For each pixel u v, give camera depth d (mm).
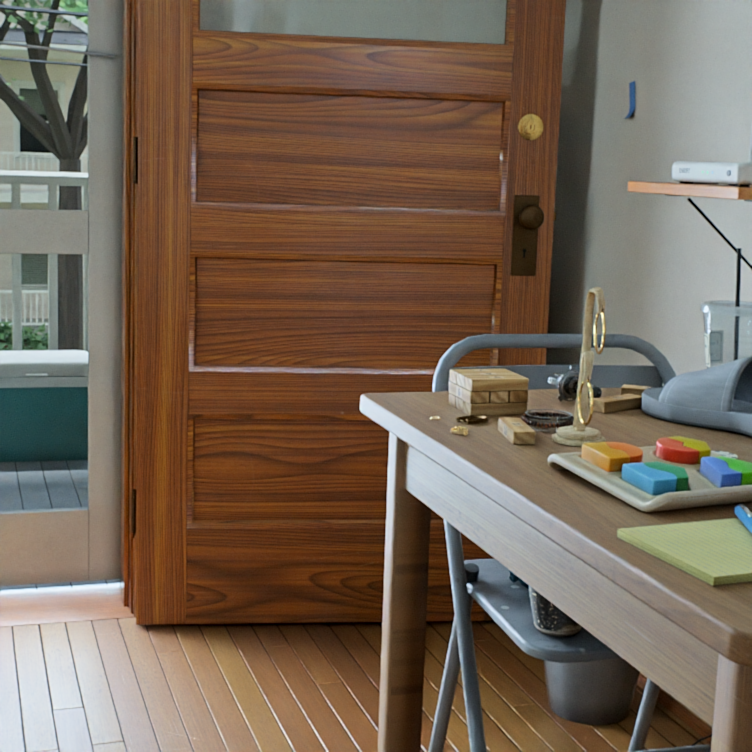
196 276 2787
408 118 2790
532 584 1292
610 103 2806
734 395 1632
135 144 2722
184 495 2848
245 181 2768
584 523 1130
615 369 2024
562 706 2491
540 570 1274
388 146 2794
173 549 2865
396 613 1696
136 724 2407
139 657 2725
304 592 2919
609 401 1635
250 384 2826
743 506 1131
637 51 2691
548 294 2877
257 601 2909
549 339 1984
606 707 2462
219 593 2895
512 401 1599
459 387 1616
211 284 2795
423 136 2800
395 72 2756
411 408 1620
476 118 2808
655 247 2633
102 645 2783
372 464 2906
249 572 2896
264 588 2906
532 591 1657
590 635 1664
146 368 2792
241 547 2884
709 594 953
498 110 2811
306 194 2789
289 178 2778
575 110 2966
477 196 2836
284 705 2513
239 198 2772
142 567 2862
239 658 2739
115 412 3106
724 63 2385
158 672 2651
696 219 2485
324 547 2908
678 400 1578
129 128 2833
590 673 2438
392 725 1721
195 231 2757
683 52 2520
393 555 1693
